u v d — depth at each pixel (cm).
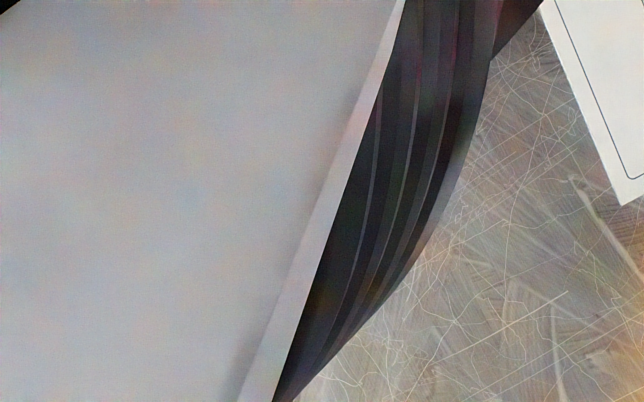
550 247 53.3
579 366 54.1
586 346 54.0
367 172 6.9
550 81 52.4
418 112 7.3
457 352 53.5
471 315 53.3
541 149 52.8
